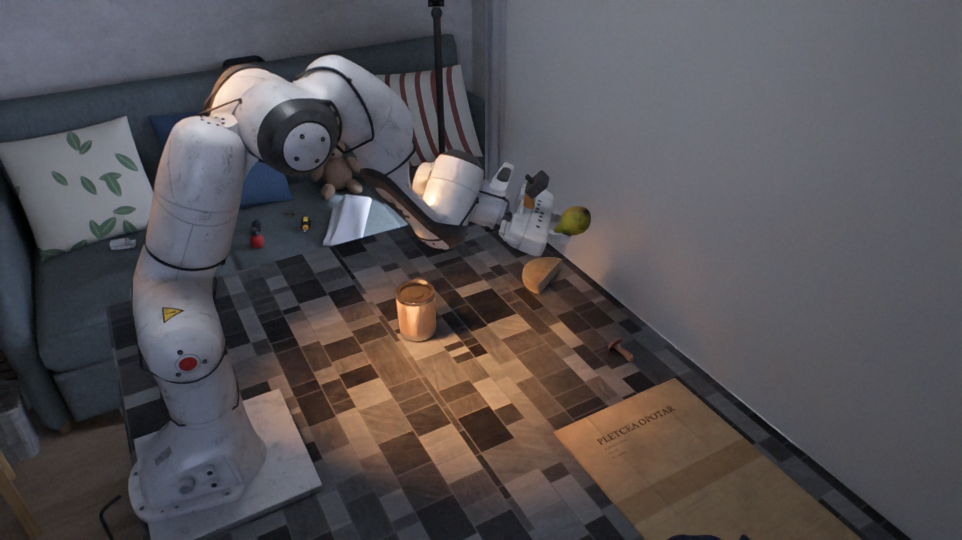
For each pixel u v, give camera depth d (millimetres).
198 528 1088
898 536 1088
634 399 1332
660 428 1270
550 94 1613
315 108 882
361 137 1005
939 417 982
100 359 2085
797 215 1094
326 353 1457
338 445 1246
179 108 2489
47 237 2262
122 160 2351
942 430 984
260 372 1410
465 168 1205
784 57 1034
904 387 1016
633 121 1378
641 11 1272
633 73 1338
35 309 2153
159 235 906
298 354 1455
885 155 940
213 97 940
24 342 1977
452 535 1091
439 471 1196
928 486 1029
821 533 1087
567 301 1605
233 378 1092
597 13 1382
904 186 929
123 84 2445
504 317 1556
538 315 1561
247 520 1111
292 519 1118
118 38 2493
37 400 2083
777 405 1252
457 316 1560
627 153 1423
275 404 1311
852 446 1130
